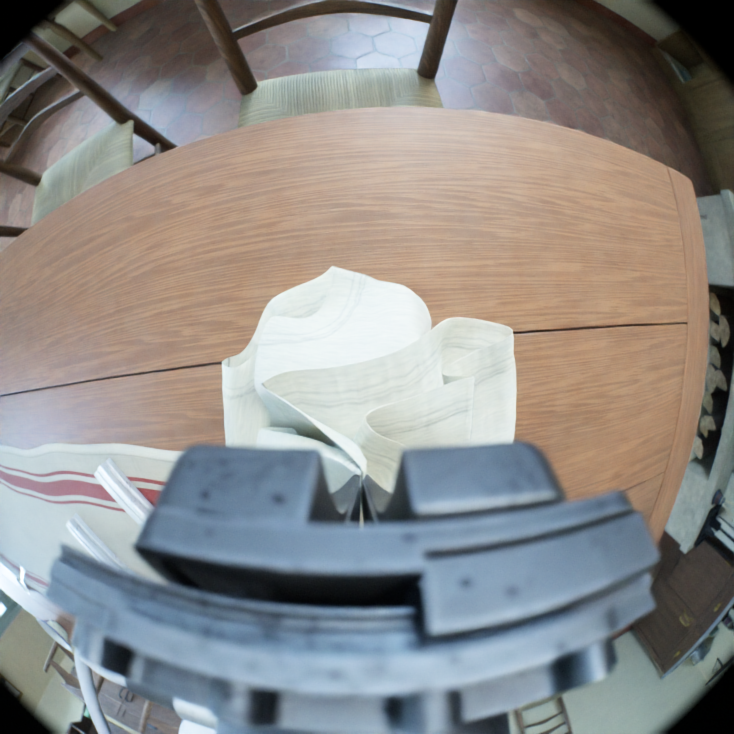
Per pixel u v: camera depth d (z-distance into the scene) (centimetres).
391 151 20.4
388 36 74.2
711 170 72.3
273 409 22.6
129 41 63.8
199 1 17.3
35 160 76.0
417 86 44.2
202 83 77.4
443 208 21.4
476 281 22.6
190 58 73.1
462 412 21.5
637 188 20.2
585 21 59.3
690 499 100.1
